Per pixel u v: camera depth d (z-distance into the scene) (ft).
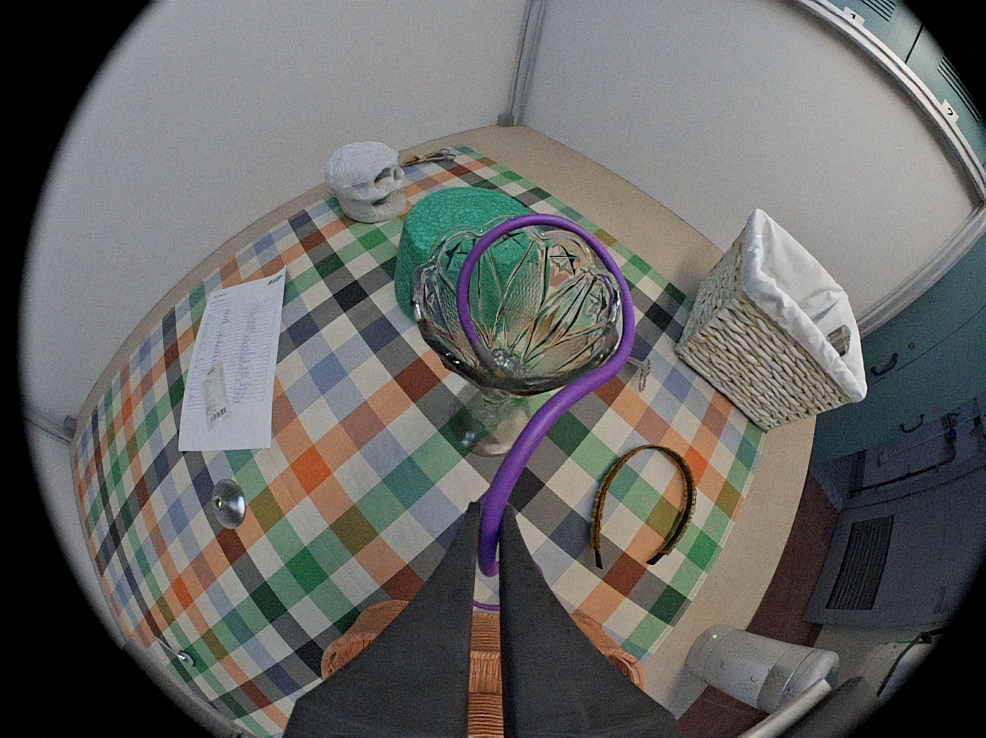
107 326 0.546
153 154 0.446
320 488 0.842
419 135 2.009
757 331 0.964
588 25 1.420
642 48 1.354
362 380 1.080
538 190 1.928
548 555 0.889
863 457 4.269
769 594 2.761
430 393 1.113
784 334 0.871
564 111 2.196
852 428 1.914
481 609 0.750
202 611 0.348
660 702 0.535
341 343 1.136
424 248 0.936
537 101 2.280
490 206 1.139
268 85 0.813
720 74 1.153
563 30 1.563
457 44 1.482
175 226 0.845
